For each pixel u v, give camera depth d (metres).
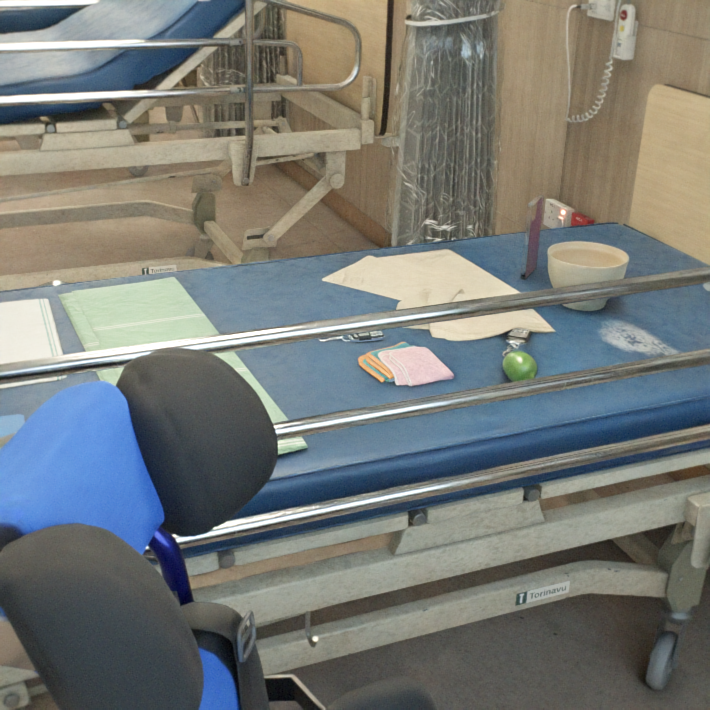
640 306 2.138
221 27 3.131
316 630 1.790
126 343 1.878
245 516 1.509
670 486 1.886
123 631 0.598
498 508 1.711
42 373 1.238
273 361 1.849
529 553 1.776
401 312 1.404
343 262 2.334
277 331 1.341
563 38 3.127
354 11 3.499
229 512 0.860
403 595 2.423
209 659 0.931
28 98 2.944
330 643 1.792
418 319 1.411
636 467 1.790
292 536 1.573
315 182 5.332
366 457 1.569
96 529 0.656
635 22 2.801
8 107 2.990
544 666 2.218
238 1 3.114
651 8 2.739
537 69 3.281
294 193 5.417
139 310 2.019
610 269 2.031
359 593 1.665
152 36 3.066
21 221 3.907
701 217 2.487
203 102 4.055
